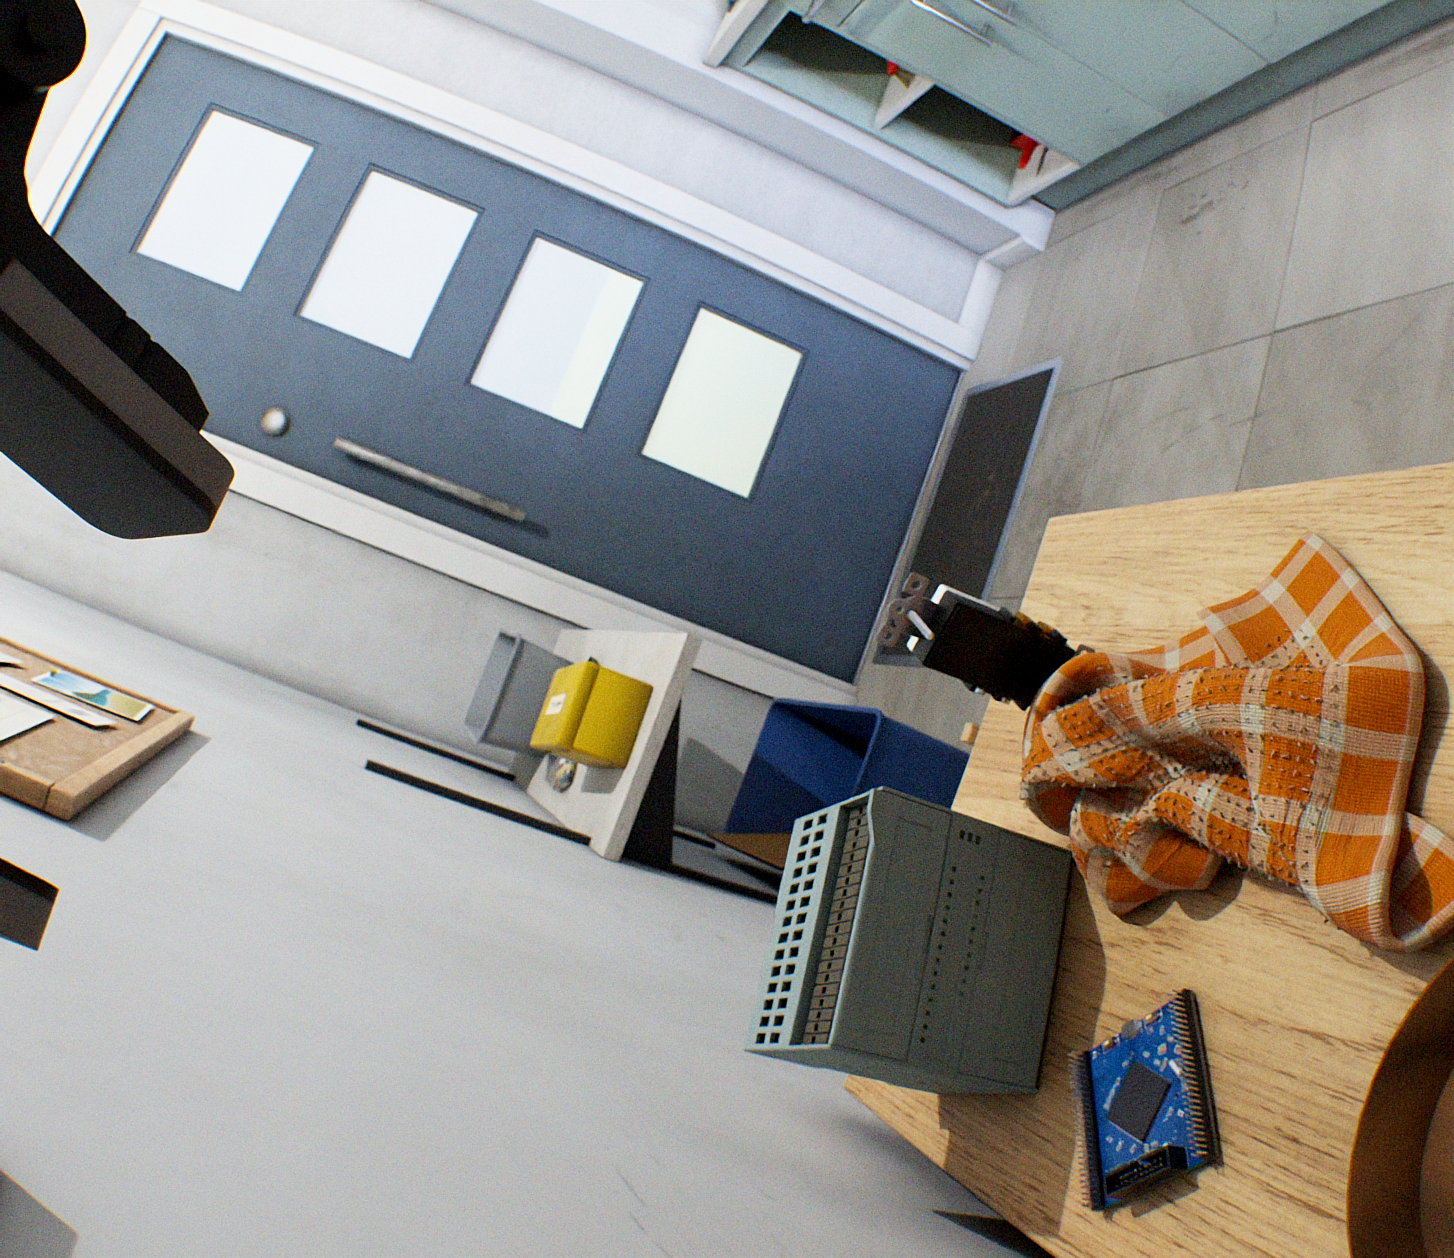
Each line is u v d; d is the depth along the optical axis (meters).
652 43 2.453
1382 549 0.400
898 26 2.143
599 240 2.638
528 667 1.981
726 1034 0.716
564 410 2.624
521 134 2.548
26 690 0.862
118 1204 0.245
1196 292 2.047
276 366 2.424
